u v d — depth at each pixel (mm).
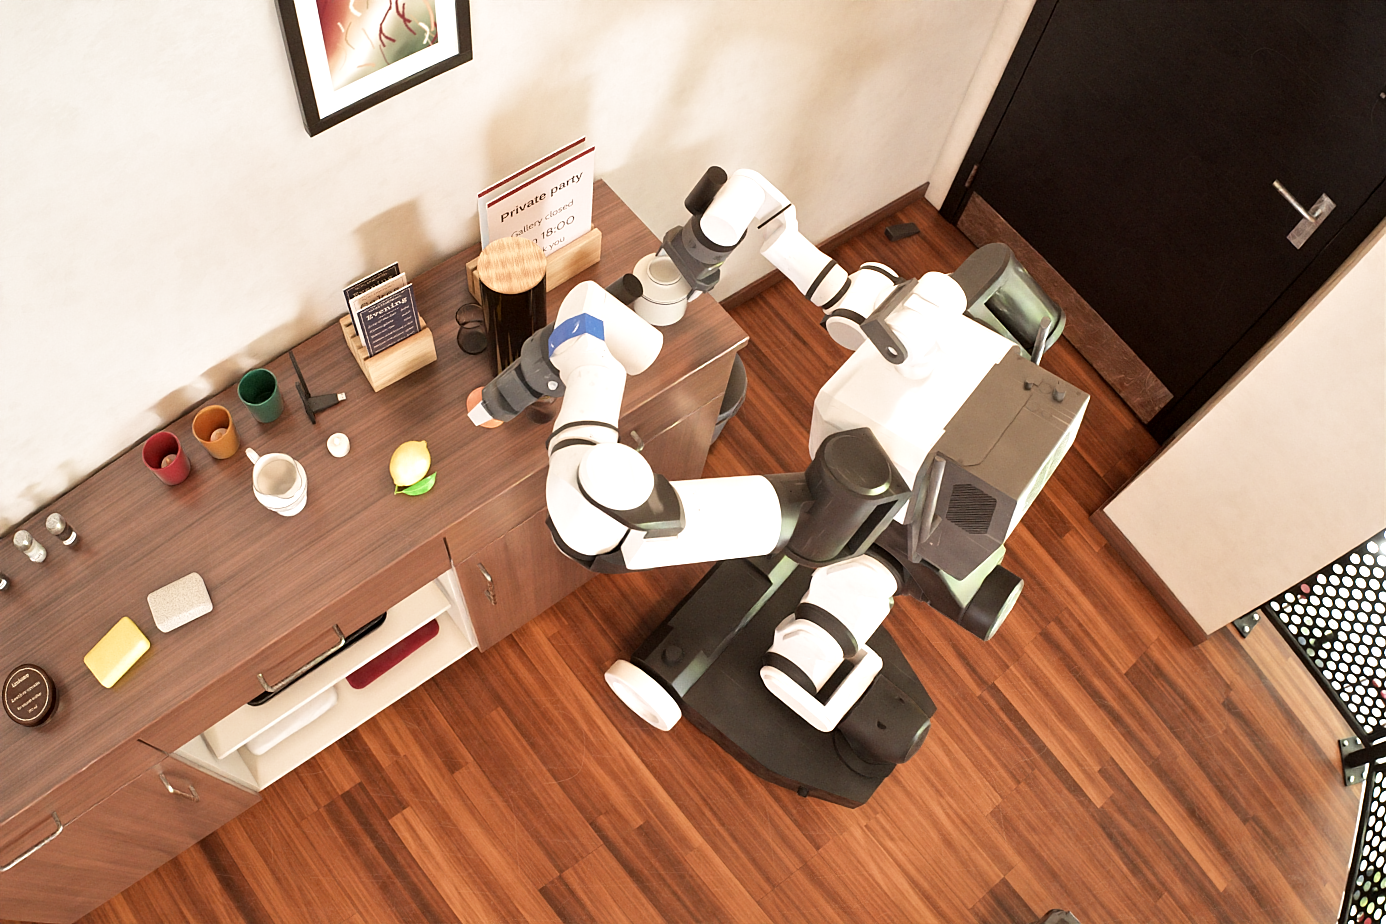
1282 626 2545
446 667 2414
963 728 2475
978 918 2260
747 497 1107
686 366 1798
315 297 1690
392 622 2038
